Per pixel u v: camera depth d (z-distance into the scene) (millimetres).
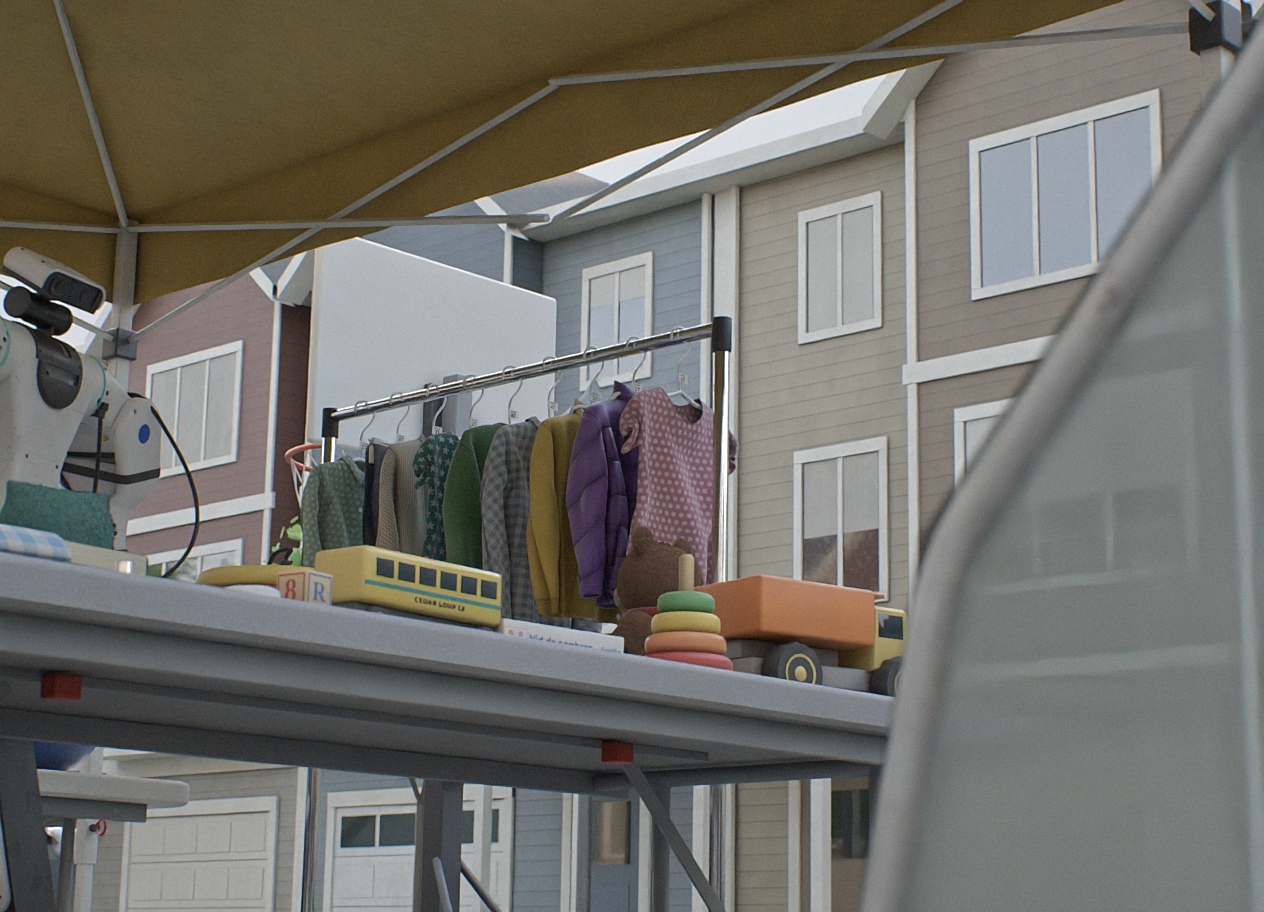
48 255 5360
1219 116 727
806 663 2997
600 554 3947
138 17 4702
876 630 3112
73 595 2012
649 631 3292
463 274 5994
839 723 2775
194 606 2104
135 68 4899
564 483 4076
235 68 4782
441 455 4312
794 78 4147
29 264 3315
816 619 3020
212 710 2741
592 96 4505
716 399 3952
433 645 2310
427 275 5900
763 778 3236
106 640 2072
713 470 3930
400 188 4868
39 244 5345
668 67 4311
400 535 4336
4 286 5209
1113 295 743
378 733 2970
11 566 1970
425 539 4269
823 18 4122
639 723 2565
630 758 2981
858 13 4063
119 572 2055
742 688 2646
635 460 4045
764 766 3238
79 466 3526
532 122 4610
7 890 3124
